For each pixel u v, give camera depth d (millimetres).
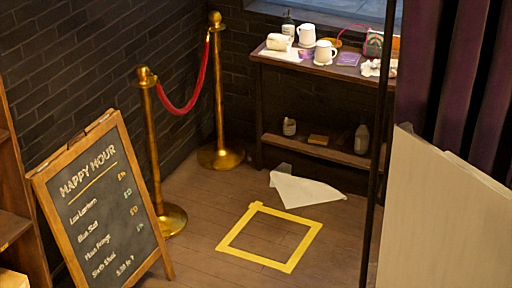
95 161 2968
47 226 3007
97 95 3395
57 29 3019
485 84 2478
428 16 2197
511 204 1861
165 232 3756
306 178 4170
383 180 3858
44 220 2959
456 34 2155
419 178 2151
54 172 2759
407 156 2166
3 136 2283
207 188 4114
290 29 3845
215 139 4543
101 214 3017
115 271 3116
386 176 3834
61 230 2807
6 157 2389
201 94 4368
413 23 2191
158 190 3716
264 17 4007
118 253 3127
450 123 2302
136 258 3240
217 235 3770
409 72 2288
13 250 2688
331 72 3614
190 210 3948
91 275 2982
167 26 3815
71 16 3081
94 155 2961
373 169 2694
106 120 3013
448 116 2289
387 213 2354
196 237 3759
